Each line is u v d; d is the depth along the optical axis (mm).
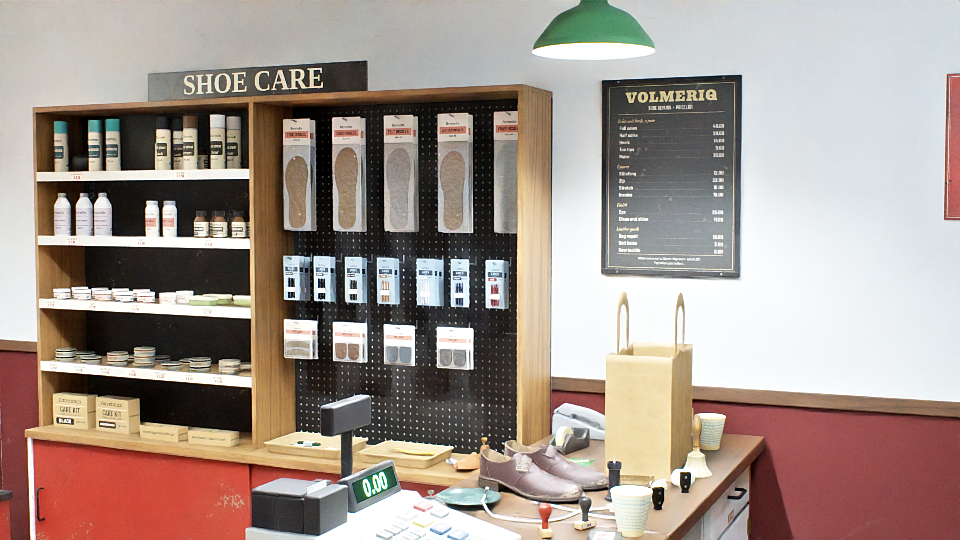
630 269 3657
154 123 4376
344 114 4034
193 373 4053
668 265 3612
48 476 4293
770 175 3476
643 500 2434
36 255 4328
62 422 4357
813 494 3474
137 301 4184
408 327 3826
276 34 4164
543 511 2445
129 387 4495
